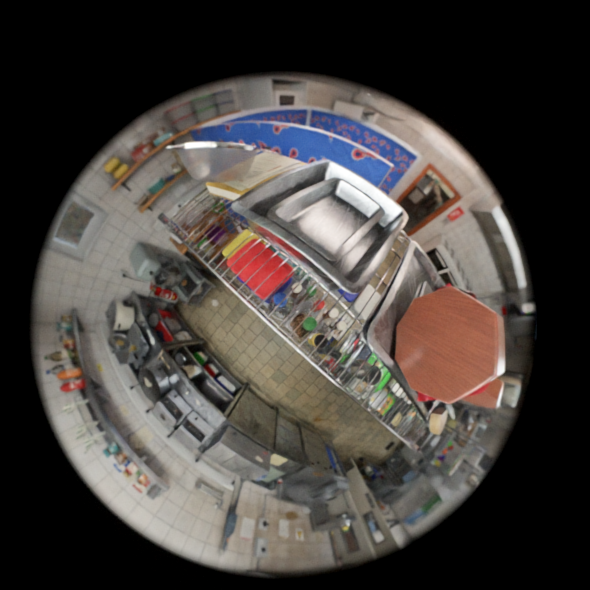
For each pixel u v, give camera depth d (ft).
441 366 0.253
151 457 1.311
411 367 0.409
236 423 3.150
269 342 5.932
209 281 5.581
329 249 0.634
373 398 2.952
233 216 3.157
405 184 3.084
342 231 0.639
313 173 0.524
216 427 2.909
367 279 0.432
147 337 2.979
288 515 1.663
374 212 0.578
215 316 5.960
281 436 3.776
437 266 4.526
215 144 0.202
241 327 5.948
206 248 4.163
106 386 1.480
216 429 2.906
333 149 0.507
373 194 0.504
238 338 5.934
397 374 0.502
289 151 0.710
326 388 5.871
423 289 0.551
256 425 3.658
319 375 5.892
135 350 2.351
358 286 0.431
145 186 1.170
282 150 0.720
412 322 0.439
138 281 3.113
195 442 2.105
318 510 1.973
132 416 1.712
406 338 0.472
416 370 0.375
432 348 0.310
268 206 0.593
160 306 5.032
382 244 0.460
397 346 0.532
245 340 5.931
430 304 0.331
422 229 4.466
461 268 3.271
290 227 0.508
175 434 2.103
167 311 5.151
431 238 4.323
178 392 2.934
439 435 2.574
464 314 0.177
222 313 5.965
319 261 0.433
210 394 4.069
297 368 5.900
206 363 5.240
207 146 0.198
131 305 2.757
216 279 6.013
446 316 0.253
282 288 1.538
